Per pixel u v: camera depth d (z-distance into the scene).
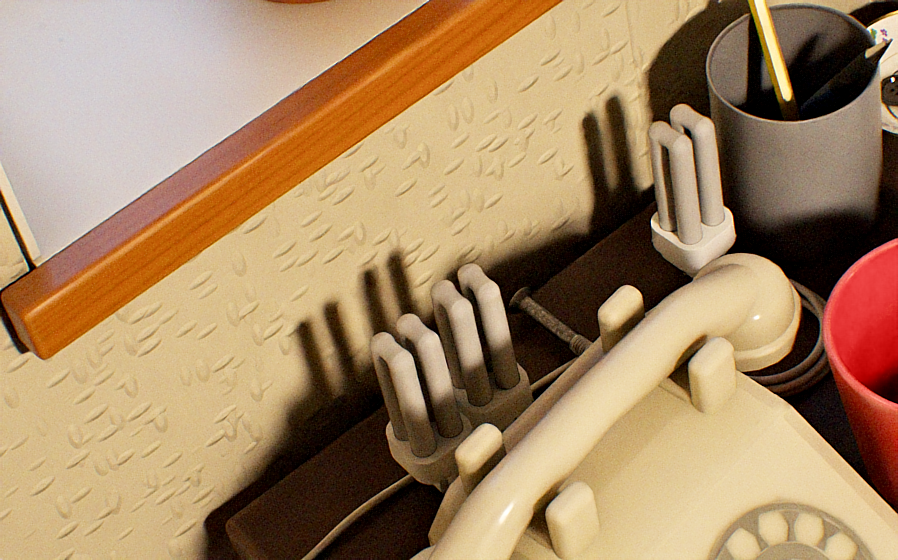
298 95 0.954
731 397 0.935
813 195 1.062
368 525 1.036
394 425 1.008
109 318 0.960
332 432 1.106
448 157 1.052
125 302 0.929
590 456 0.925
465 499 0.922
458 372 1.019
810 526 0.915
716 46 1.068
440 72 0.982
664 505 0.906
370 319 1.078
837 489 0.924
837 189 1.062
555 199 1.124
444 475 1.013
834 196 1.065
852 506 0.923
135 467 1.023
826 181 1.056
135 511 1.040
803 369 1.043
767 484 0.916
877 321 0.990
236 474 1.074
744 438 0.922
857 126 1.040
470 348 0.990
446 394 0.989
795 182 1.055
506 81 1.050
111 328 0.964
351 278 1.053
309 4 0.992
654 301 1.098
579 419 0.899
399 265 1.071
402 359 0.960
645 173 1.164
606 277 1.113
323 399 1.088
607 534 0.900
